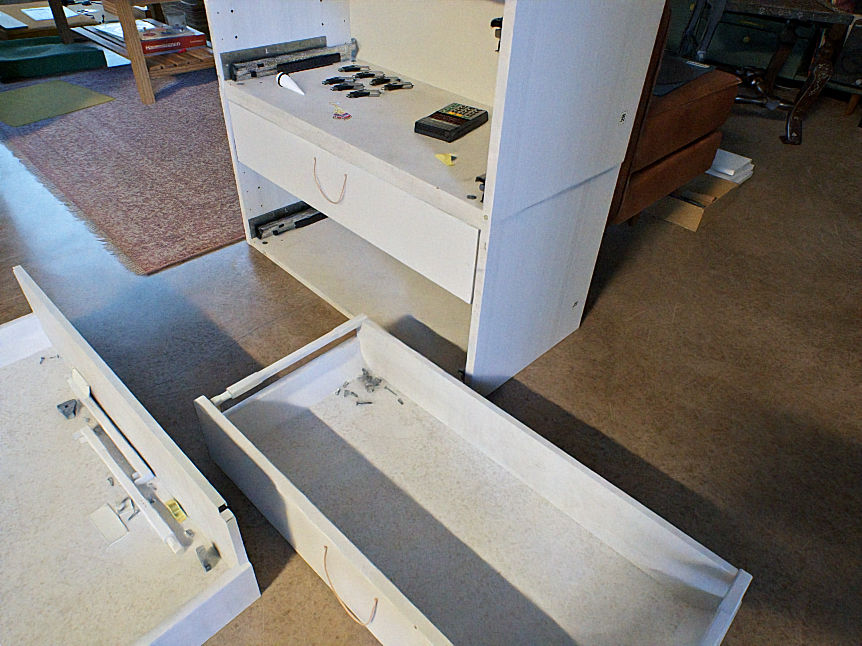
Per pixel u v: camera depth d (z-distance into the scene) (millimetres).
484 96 1210
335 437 1010
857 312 1409
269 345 1224
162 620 703
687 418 1113
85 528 857
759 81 2401
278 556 861
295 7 1301
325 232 1560
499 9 1098
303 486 930
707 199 1781
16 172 1797
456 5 1166
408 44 1305
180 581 802
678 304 1403
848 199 1902
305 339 1244
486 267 906
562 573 835
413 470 963
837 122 2495
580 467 846
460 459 985
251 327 1268
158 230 1553
